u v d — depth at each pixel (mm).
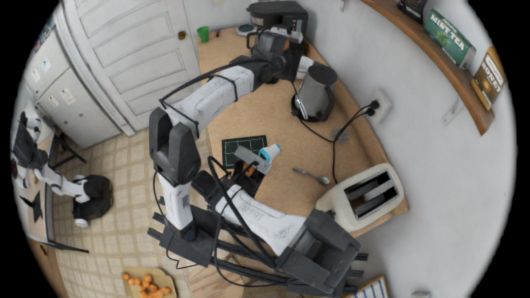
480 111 149
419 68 398
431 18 205
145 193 1613
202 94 333
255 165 456
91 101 1313
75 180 1405
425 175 480
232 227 631
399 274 615
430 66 352
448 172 374
